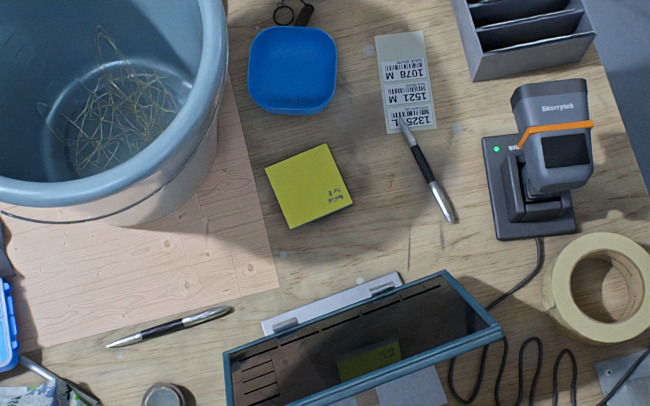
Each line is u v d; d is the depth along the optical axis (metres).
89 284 0.973
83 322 0.962
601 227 0.981
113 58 1.031
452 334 0.792
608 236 0.929
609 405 0.929
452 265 0.973
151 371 0.949
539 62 1.005
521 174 0.943
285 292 0.968
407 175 0.999
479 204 0.989
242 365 0.876
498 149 0.992
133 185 0.731
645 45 1.895
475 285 0.967
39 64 0.963
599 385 0.938
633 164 0.998
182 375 0.947
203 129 0.856
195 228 0.987
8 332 0.931
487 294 0.964
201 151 0.893
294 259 0.977
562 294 0.914
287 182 0.991
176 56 1.005
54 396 0.901
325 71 1.022
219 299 0.966
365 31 1.044
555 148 0.826
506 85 1.024
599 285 0.965
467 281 0.968
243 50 1.040
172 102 1.019
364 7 1.052
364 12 1.050
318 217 0.982
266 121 1.018
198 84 0.740
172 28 0.939
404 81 1.027
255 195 0.995
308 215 0.981
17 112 0.951
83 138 1.010
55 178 1.000
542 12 1.035
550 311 0.941
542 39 1.028
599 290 0.963
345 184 0.998
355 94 1.024
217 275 0.973
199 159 0.903
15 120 0.946
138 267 0.977
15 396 0.936
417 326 0.832
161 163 0.729
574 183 0.841
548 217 0.964
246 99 1.025
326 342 0.866
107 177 0.720
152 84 1.025
